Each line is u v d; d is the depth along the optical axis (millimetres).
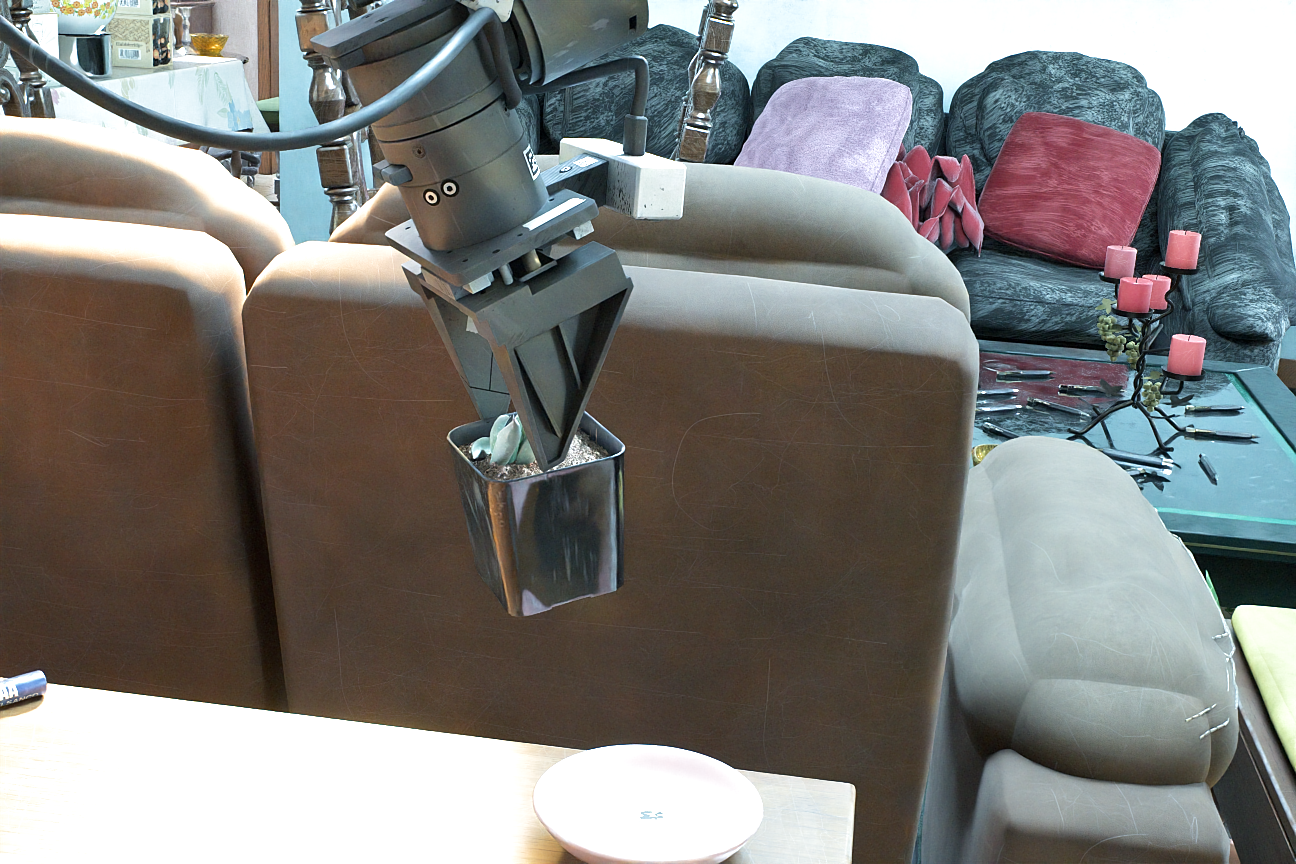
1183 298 4018
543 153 4835
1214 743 1347
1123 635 1371
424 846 817
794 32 4867
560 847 824
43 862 784
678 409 1148
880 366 1116
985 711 1388
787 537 1187
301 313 1169
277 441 1220
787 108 4214
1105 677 1347
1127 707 1326
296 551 1268
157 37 4736
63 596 1325
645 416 1155
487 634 1272
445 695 1312
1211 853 1256
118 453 1246
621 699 1285
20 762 875
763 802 879
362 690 1327
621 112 4571
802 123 4131
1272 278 3937
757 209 1233
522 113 4649
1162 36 4713
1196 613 1490
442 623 1274
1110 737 1314
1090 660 1355
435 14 689
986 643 1439
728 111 4605
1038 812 1278
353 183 2199
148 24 4566
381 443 1204
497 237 720
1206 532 2386
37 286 1194
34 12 3902
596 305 745
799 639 1231
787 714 1268
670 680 1268
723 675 1258
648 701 1282
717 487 1173
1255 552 2380
